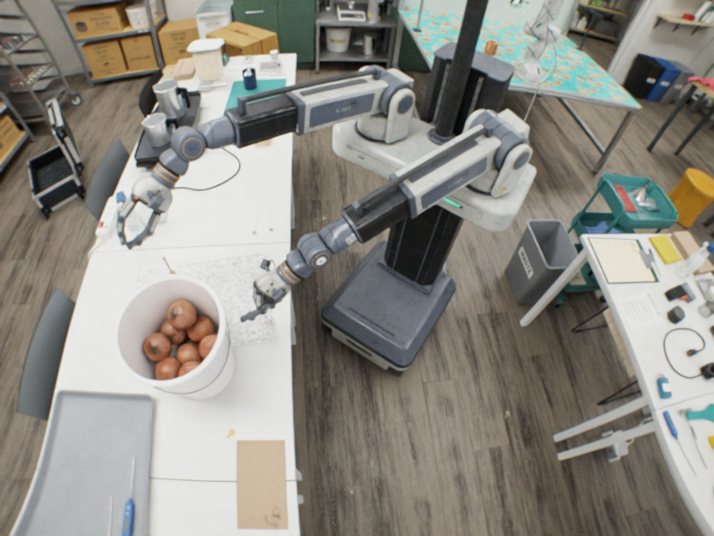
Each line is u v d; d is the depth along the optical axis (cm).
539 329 197.7
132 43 296.7
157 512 75.5
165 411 91.2
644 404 106.7
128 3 297.0
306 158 264.3
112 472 79.2
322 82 82.1
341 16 295.4
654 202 162.6
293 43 316.0
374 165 106.0
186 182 140.7
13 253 198.6
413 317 167.8
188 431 89.0
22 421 142.7
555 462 155.3
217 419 91.8
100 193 136.2
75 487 75.2
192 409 92.5
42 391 89.9
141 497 76.9
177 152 68.9
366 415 166.2
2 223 212.4
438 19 271.1
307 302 197.9
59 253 202.2
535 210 252.4
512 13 283.4
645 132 352.1
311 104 80.7
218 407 93.7
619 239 140.9
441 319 197.7
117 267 115.8
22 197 228.1
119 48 298.0
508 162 83.8
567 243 183.7
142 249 121.0
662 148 337.3
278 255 123.6
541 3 273.7
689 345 113.1
